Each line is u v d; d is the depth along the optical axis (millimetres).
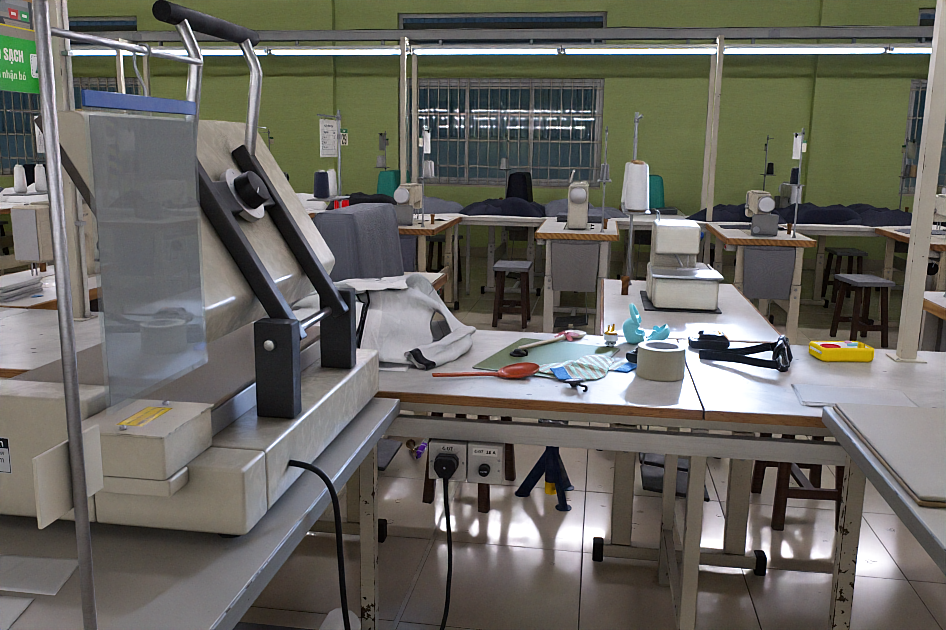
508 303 6376
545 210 6831
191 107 1010
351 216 2925
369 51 6829
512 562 2658
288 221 1603
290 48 6914
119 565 1119
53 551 1154
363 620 1901
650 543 2665
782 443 1777
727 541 2594
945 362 2229
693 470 1852
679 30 6428
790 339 5383
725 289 3346
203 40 7022
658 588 2513
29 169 8308
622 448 1833
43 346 2260
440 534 2842
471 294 7462
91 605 845
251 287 1384
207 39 7013
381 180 7780
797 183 5382
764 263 5271
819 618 2364
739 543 2589
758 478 3201
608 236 5413
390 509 3032
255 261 1380
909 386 1995
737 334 2531
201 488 1168
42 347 2249
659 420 1846
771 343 2269
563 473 3198
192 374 1440
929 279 6899
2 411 1194
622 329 2578
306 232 1735
